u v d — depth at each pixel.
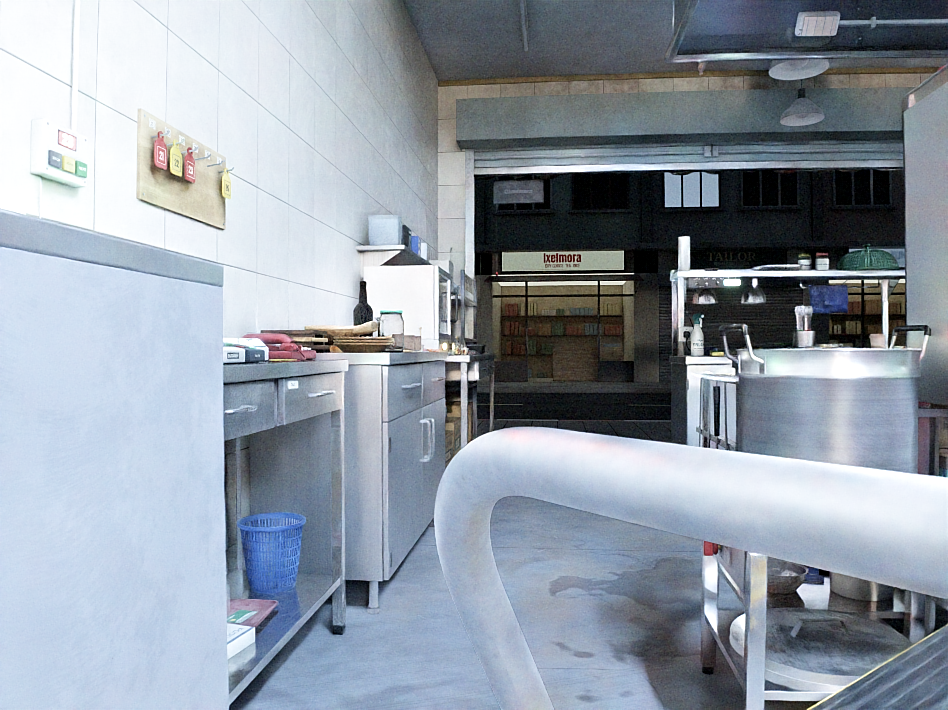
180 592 0.795
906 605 1.785
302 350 2.111
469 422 4.940
